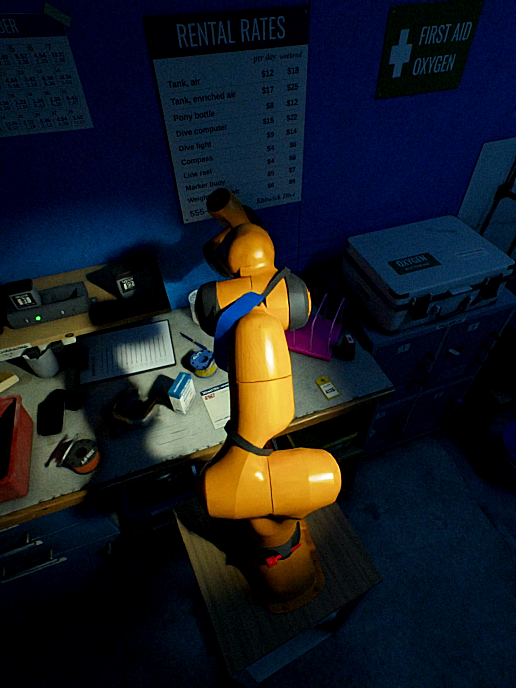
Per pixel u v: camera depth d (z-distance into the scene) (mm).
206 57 958
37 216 1077
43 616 1606
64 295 1097
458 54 1177
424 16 1072
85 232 1154
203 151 1108
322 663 1499
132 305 1106
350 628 1571
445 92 1250
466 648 1527
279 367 647
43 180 1022
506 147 1489
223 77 1000
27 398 1203
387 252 1338
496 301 1431
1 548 1080
